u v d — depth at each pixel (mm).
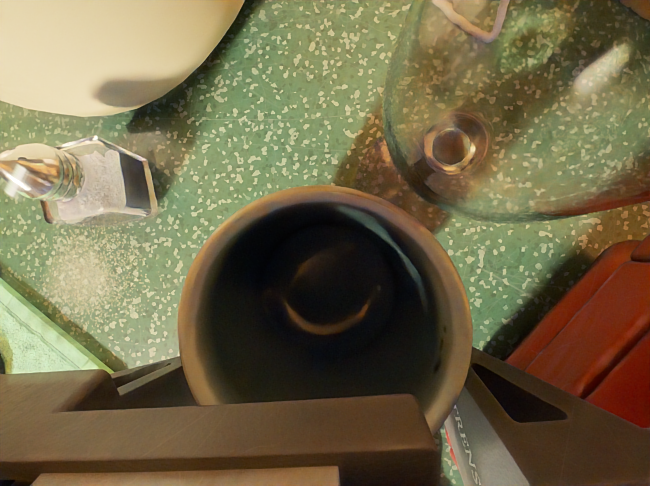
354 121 151
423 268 71
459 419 65
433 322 73
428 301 76
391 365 89
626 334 93
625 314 98
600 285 116
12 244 167
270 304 126
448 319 65
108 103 132
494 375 64
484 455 55
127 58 113
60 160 109
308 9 153
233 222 64
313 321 132
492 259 145
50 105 128
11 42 90
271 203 64
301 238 127
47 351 160
